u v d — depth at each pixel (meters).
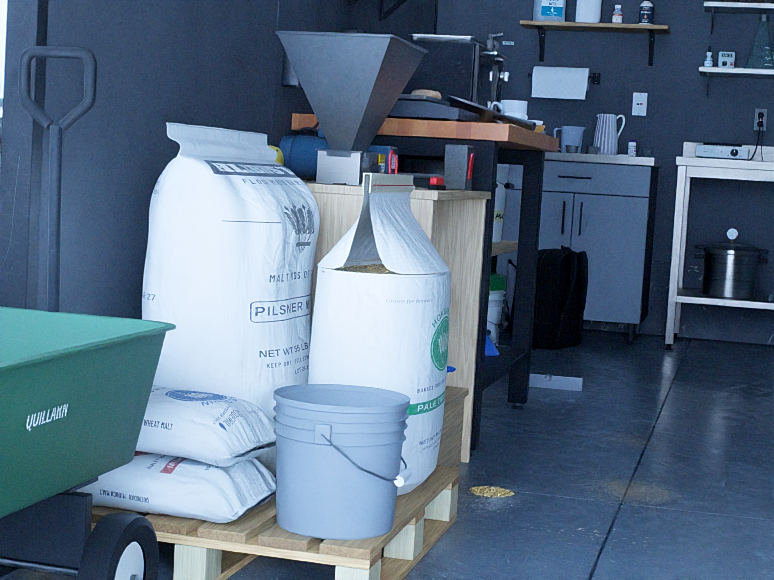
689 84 7.011
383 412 2.376
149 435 2.430
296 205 2.833
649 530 3.067
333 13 4.092
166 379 2.701
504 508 3.197
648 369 5.799
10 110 2.449
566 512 3.192
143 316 2.749
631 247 6.631
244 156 2.915
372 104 3.205
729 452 4.046
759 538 3.049
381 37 3.078
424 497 2.741
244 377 2.689
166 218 2.677
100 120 2.694
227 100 3.331
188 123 3.113
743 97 6.947
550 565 2.741
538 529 3.021
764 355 6.551
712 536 3.045
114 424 2.101
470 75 4.195
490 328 5.152
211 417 2.417
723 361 6.225
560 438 4.115
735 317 7.021
